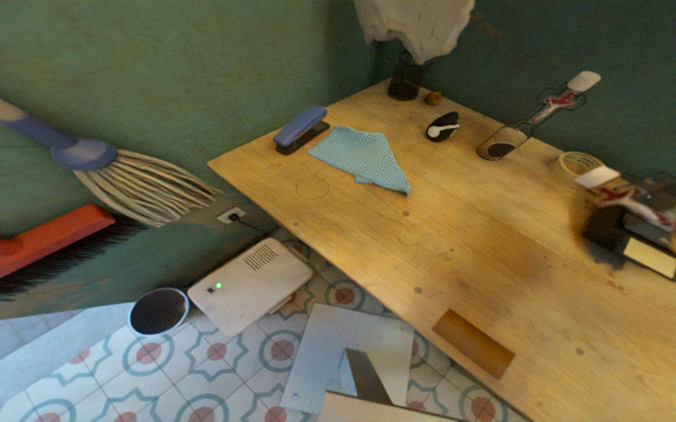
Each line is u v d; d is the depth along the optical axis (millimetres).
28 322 920
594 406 259
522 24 368
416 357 933
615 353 288
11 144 271
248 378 868
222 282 738
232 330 672
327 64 491
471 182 415
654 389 271
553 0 328
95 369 856
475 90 493
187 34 294
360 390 587
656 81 326
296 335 949
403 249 342
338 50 479
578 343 291
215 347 912
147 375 856
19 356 863
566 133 447
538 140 484
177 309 930
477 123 501
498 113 500
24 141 276
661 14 283
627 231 319
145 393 829
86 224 368
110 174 317
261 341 931
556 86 401
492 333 291
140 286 753
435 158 441
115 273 608
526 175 432
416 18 274
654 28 294
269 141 439
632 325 306
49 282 484
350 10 420
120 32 254
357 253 335
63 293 540
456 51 457
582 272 340
